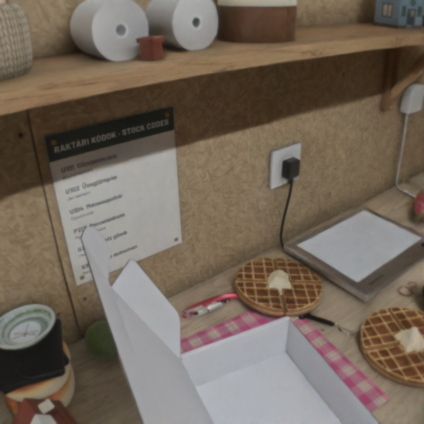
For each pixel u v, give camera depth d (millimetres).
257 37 546
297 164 862
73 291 688
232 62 480
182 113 684
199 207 788
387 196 1179
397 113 1097
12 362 557
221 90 714
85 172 618
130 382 287
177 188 736
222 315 782
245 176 831
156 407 335
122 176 659
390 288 832
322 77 858
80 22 445
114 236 694
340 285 829
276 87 789
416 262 878
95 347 659
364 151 1064
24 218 588
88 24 428
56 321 627
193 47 504
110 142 624
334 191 1047
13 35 379
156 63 431
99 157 622
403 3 740
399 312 748
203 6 489
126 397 626
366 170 1105
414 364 639
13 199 567
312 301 783
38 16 495
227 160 785
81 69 419
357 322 753
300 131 880
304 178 951
